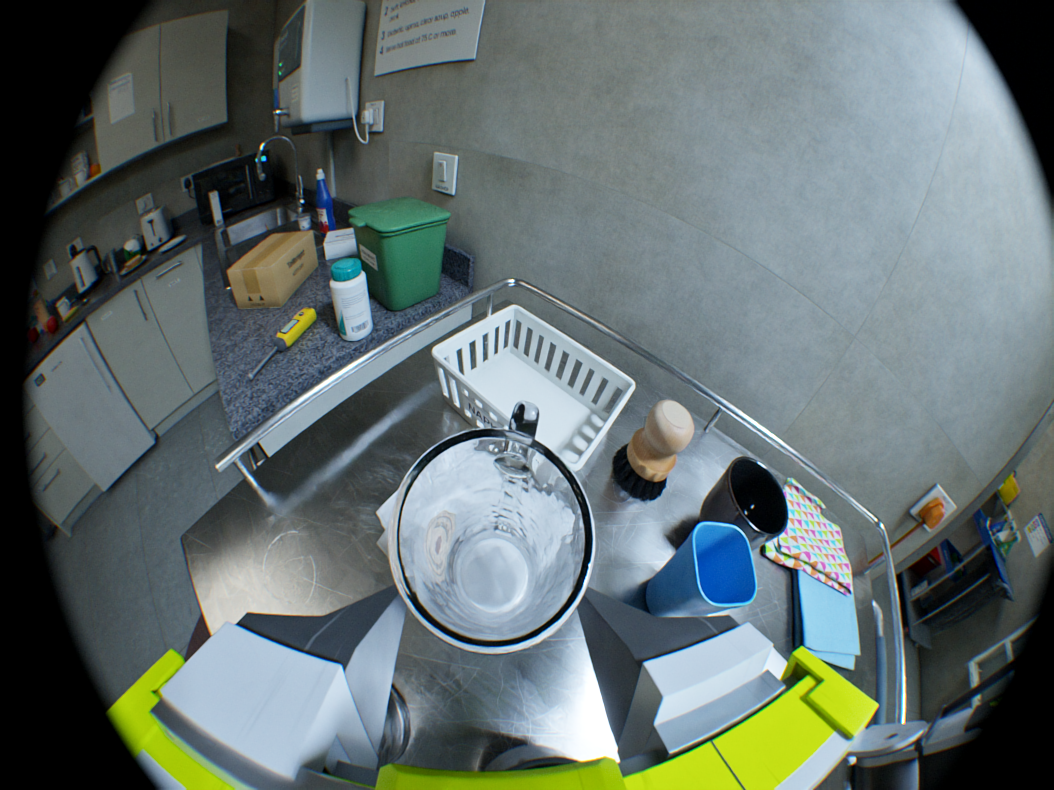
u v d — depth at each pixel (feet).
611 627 0.242
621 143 1.309
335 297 1.427
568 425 1.243
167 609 1.274
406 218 1.646
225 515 0.591
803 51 0.584
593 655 0.273
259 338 1.438
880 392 1.013
